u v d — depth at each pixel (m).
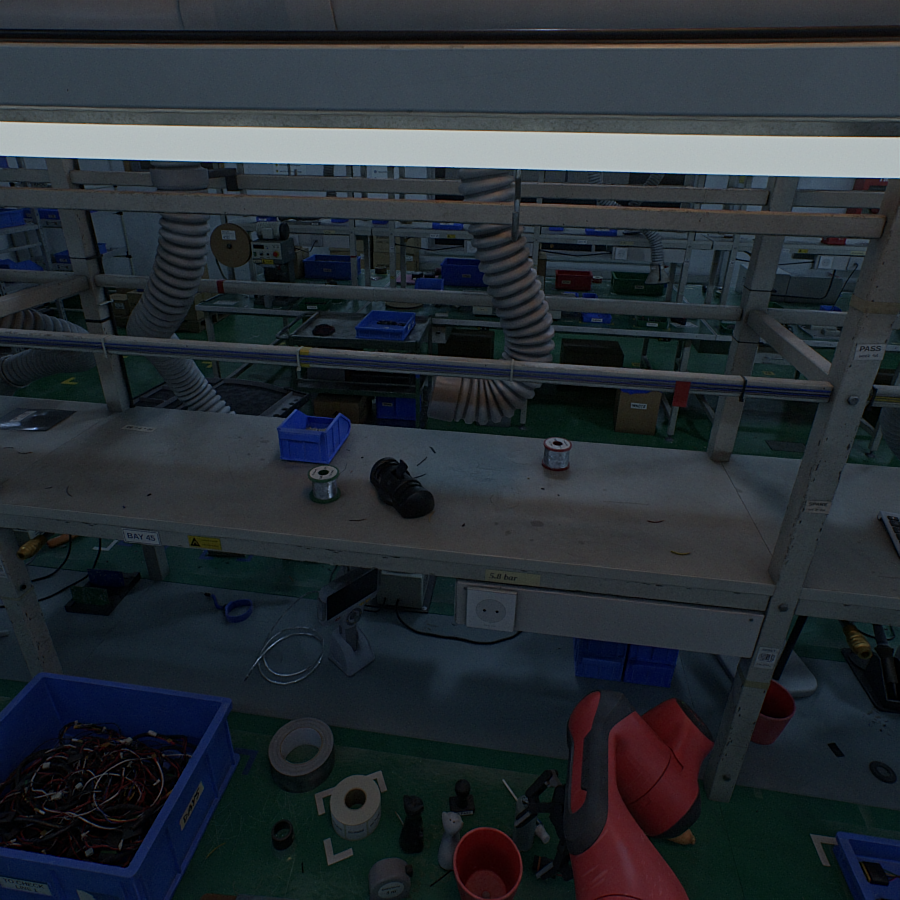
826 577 0.929
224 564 1.726
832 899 0.986
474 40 0.449
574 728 0.778
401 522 1.047
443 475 1.194
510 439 1.340
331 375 3.825
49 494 1.111
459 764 1.185
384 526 1.036
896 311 0.720
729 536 1.022
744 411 4.734
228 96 0.472
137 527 1.055
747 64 0.413
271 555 1.037
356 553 1.007
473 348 5.192
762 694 1.002
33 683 1.142
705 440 4.264
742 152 0.448
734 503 1.116
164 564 1.663
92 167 7.326
